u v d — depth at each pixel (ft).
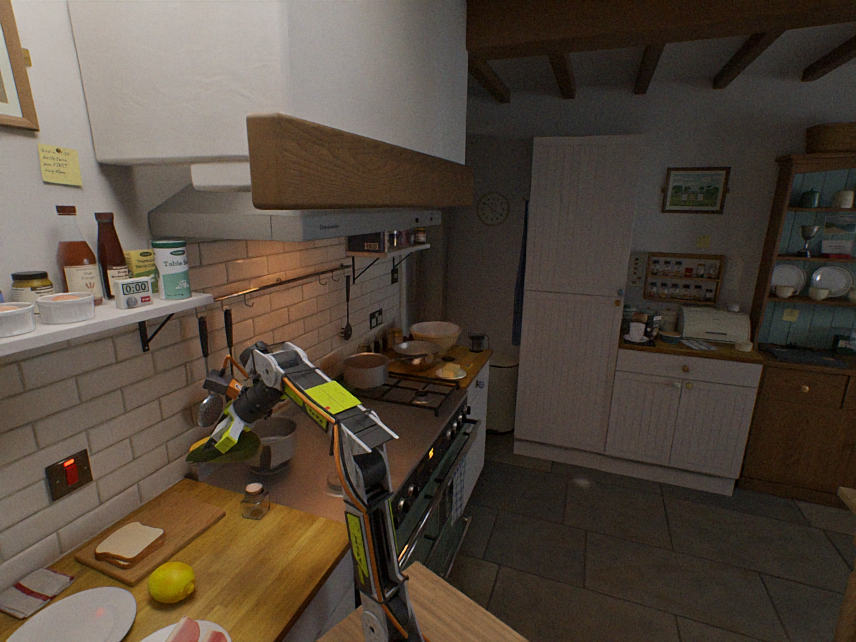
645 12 5.164
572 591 6.904
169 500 4.099
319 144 3.005
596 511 8.719
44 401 3.283
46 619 2.960
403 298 9.309
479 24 5.789
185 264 3.552
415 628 2.499
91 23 3.150
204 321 4.336
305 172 2.896
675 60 8.072
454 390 6.824
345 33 3.286
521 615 6.490
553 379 9.796
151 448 4.148
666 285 10.168
